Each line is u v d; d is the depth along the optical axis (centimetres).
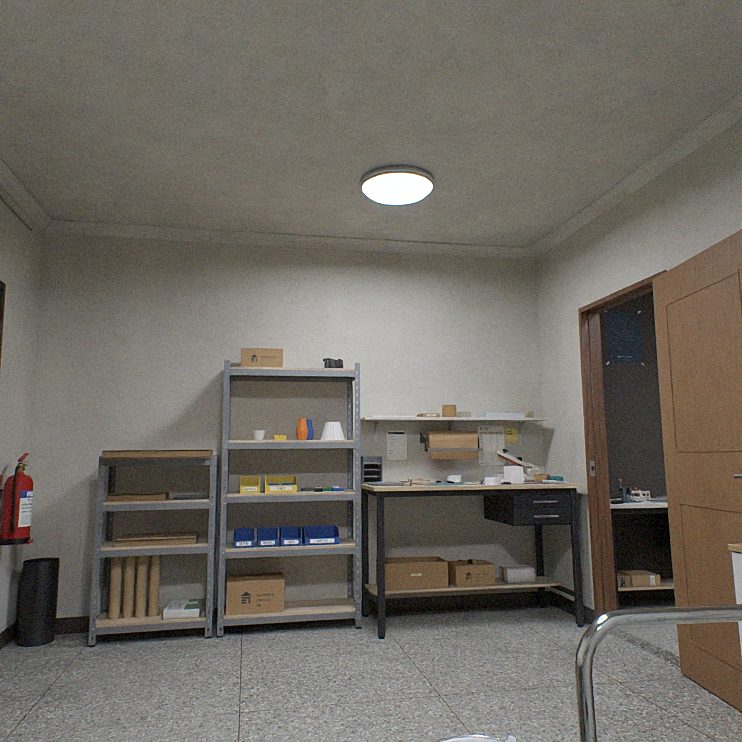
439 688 312.3
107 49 263.0
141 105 303.6
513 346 505.7
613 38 258.7
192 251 467.4
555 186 397.1
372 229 467.9
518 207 429.6
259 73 278.7
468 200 416.9
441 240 493.1
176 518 441.8
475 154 353.9
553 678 325.9
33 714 289.7
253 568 447.1
